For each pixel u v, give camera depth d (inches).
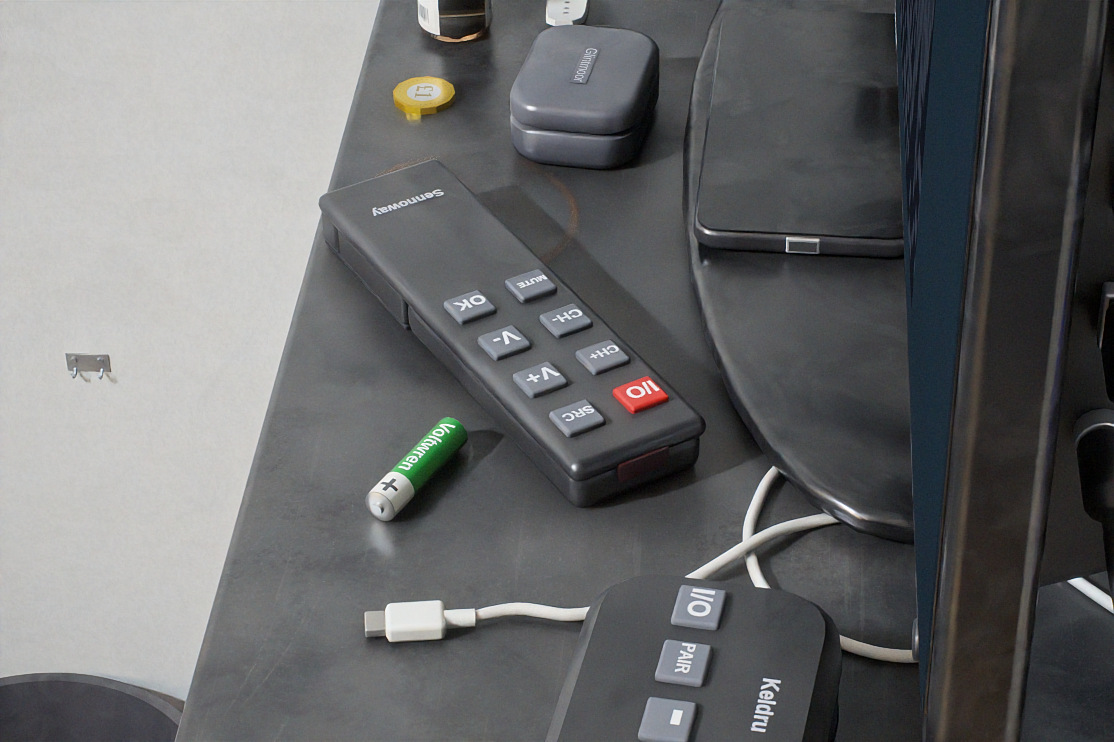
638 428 32.24
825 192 36.16
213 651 30.42
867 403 33.02
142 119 59.22
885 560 31.44
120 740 69.28
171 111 59.03
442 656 30.28
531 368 33.08
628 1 42.20
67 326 62.79
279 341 62.53
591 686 27.45
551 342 33.64
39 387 63.94
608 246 36.76
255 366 63.02
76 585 67.61
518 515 32.23
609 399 32.70
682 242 36.80
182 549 66.60
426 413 33.86
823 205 35.90
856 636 30.41
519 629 30.61
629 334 35.12
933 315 25.96
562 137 37.97
